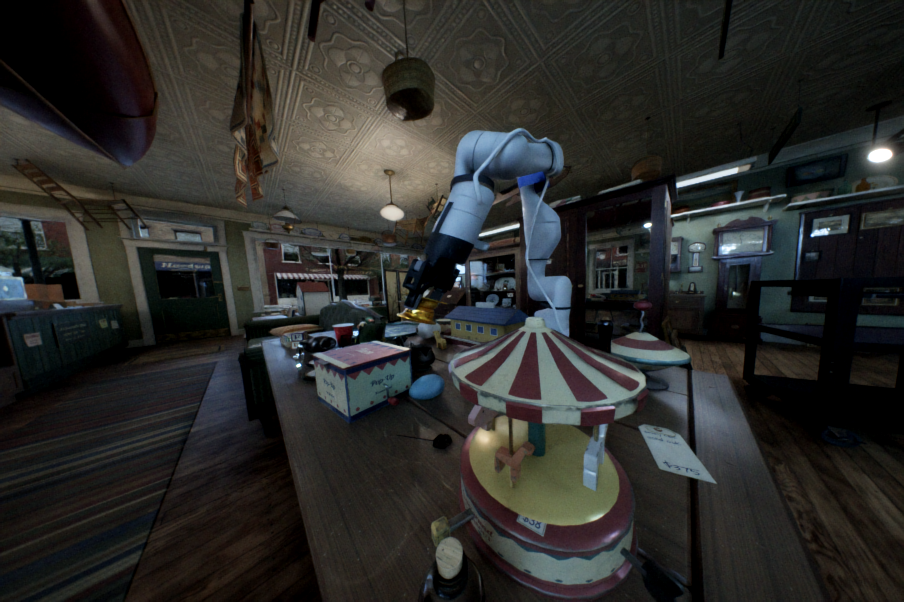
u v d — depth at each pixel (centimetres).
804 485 85.0
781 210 269.1
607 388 15.4
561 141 234.7
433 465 27.9
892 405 111.4
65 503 85.0
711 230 310.7
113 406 159.4
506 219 500.7
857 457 97.6
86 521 77.9
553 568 15.9
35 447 117.5
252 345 195.2
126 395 176.6
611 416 14.1
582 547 15.6
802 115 206.3
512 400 14.9
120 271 334.7
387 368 42.4
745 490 23.5
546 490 19.1
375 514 22.0
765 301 284.3
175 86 161.9
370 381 39.7
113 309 303.0
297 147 233.5
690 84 171.0
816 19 130.3
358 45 137.9
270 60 145.5
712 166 293.5
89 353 248.8
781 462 96.0
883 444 104.8
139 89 116.2
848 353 99.0
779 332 127.3
